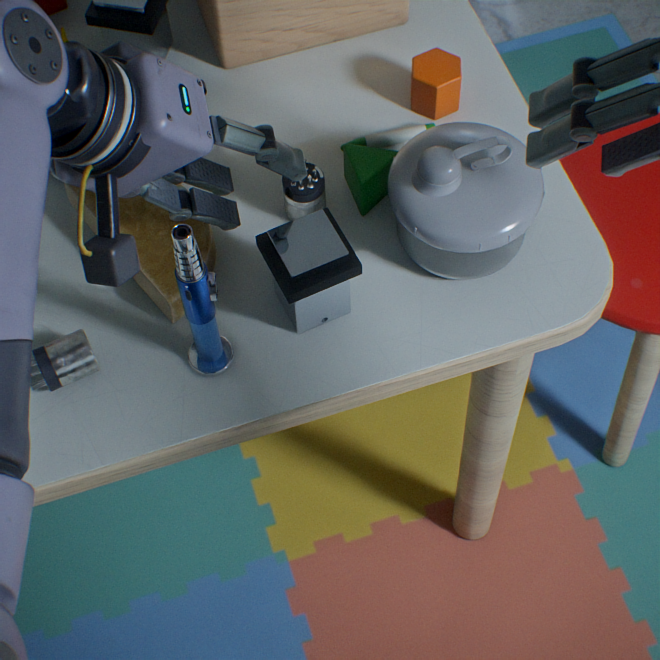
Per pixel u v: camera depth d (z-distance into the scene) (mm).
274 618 1191
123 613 1199
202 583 1214
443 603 1194
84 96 583
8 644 455
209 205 760
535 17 1660
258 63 927
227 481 1276
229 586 1211
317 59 928
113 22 873
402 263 818
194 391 767
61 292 813
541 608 1188
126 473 751
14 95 536
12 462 493
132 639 1184
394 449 1291
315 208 823
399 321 791
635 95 588
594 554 1218
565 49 1616
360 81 913
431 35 939
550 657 1161
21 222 523
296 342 785
